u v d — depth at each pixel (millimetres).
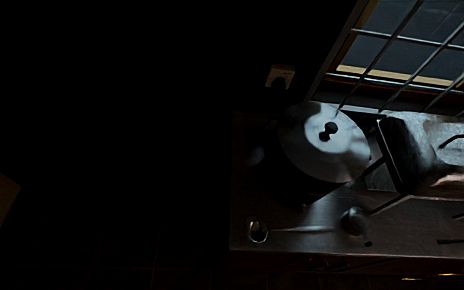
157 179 1639
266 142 718
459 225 932
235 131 1012
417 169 723
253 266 1306
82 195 1603
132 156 1389
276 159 729
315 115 728
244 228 752
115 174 1582
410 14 684
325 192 726
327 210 880
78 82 931
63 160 1435
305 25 735
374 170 976
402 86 912
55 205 1544
